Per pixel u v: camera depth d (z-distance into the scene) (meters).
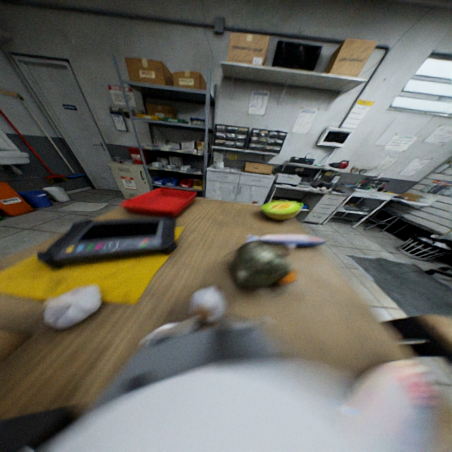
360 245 1.858
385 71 1.322
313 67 1.298
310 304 0.245
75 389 0.136
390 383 0.145
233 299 0.237
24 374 0.141
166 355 0.060
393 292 1.196
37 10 1.243
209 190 2.032
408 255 1.744
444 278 1.438
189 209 0.557
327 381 0.161
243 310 0.223
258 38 1.120
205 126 1.485
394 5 1.081
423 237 1.766
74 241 0.278
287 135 1.767
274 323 0.210
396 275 1.397
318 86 1.401
